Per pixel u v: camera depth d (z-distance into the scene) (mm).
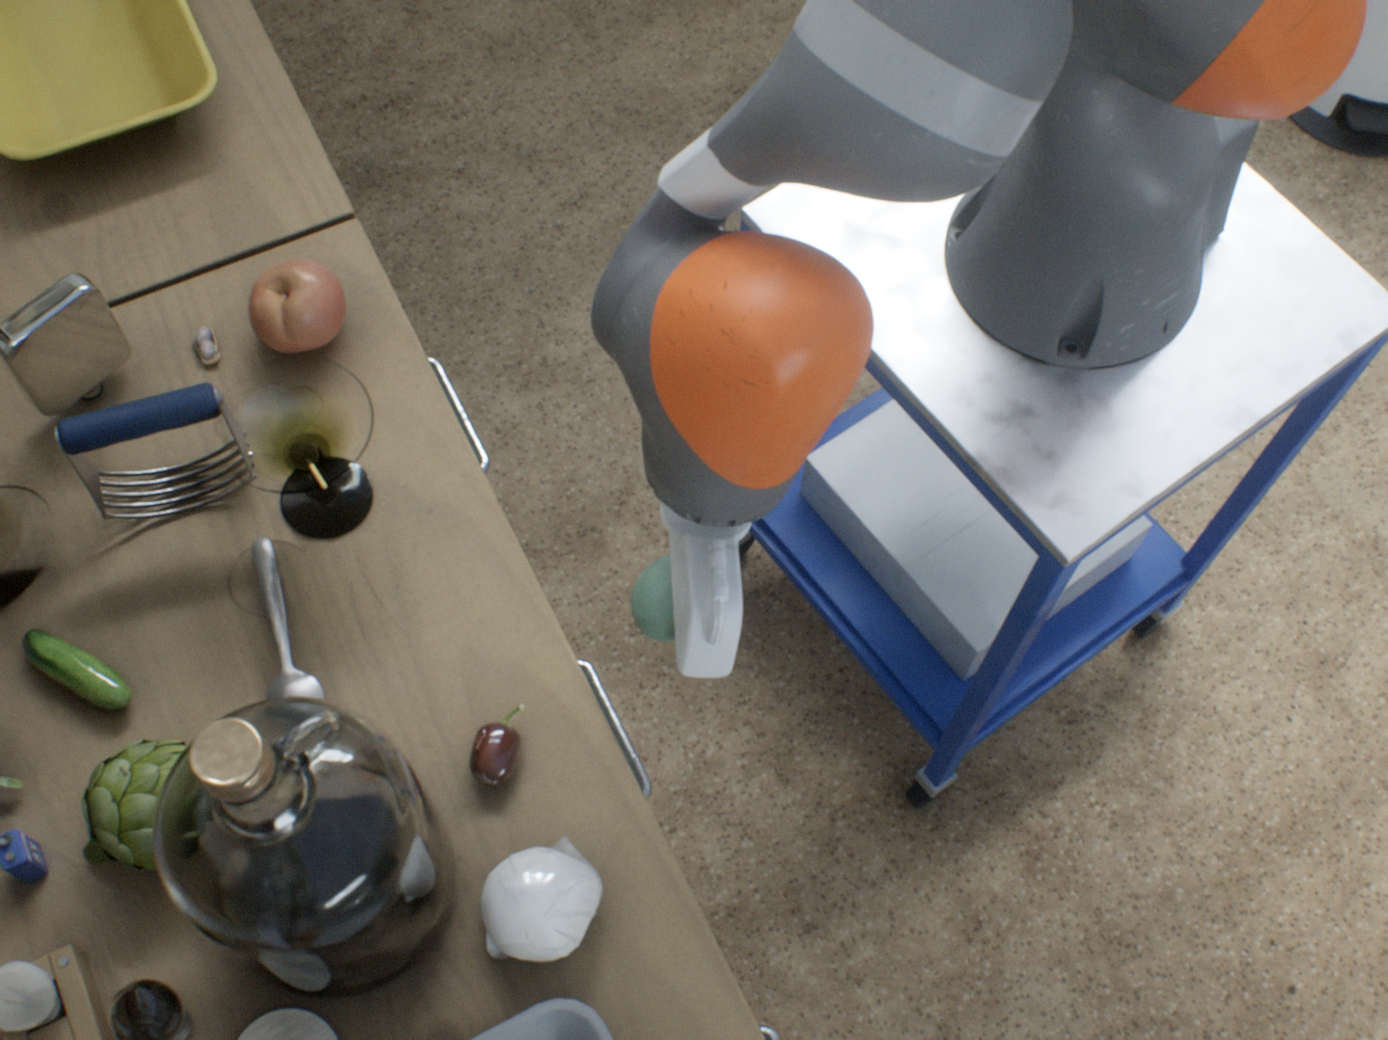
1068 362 1402
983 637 1822
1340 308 1445
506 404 2305
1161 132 1241
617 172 2497
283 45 2591
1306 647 2173
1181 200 1265
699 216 908
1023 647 1534
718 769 2072
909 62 767
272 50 1458
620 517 2230
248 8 1479
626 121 2543
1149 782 2082
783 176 858
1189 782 2083
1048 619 1943
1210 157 1270
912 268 1450
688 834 2033
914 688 1898
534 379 2325
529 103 2553
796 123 805
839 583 1956
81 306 1196
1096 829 2052
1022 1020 1943
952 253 1437
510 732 1147
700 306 849
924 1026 1936
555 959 1080
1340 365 1429
